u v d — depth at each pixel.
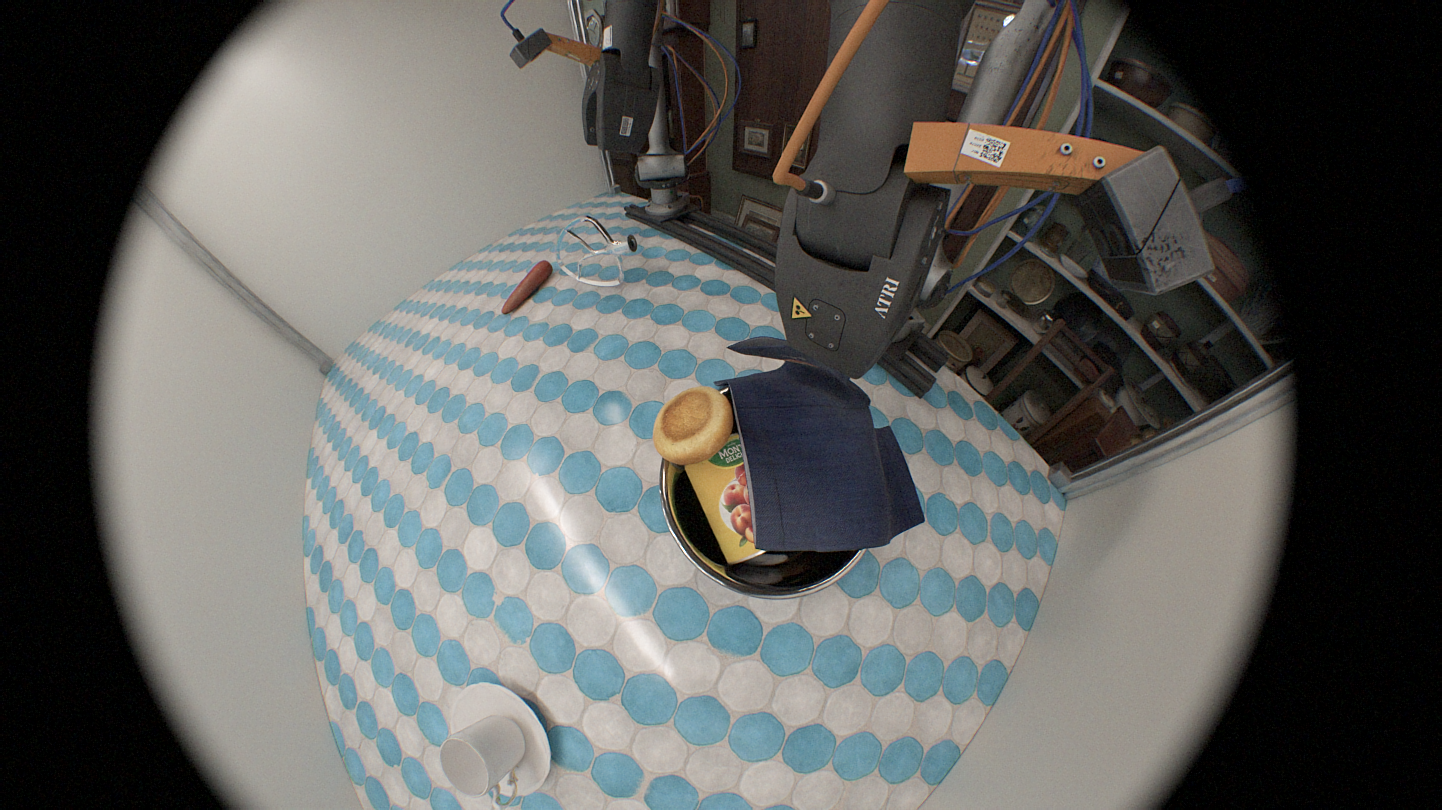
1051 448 0.693
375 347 0.505
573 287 0.510
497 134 0.477
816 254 0.145
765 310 0.446
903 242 0.099
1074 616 0.139
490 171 0.540
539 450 0.340
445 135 0.395
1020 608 0.199
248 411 0.223
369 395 0.420
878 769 0.148
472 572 0.264
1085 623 0.122
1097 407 0.492
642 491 0.311
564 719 0.192
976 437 0.317
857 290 0.128
